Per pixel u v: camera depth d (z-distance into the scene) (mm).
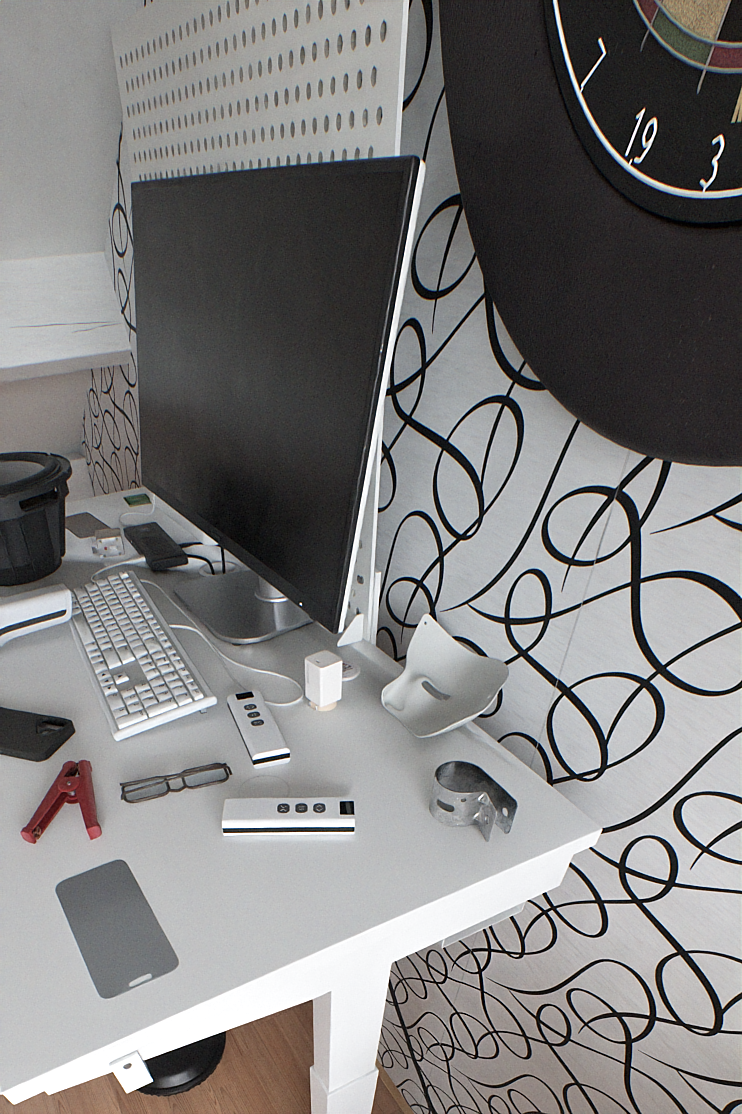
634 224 350
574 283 397
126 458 1505
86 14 712
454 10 381
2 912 539
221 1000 489
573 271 393
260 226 523
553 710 644
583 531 521
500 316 462
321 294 486
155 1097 1657
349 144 484
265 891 546
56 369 1185
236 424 660
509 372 513
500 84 377
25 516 877
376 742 673
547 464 522
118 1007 479
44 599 789
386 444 686
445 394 583
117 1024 470
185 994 485
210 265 608
